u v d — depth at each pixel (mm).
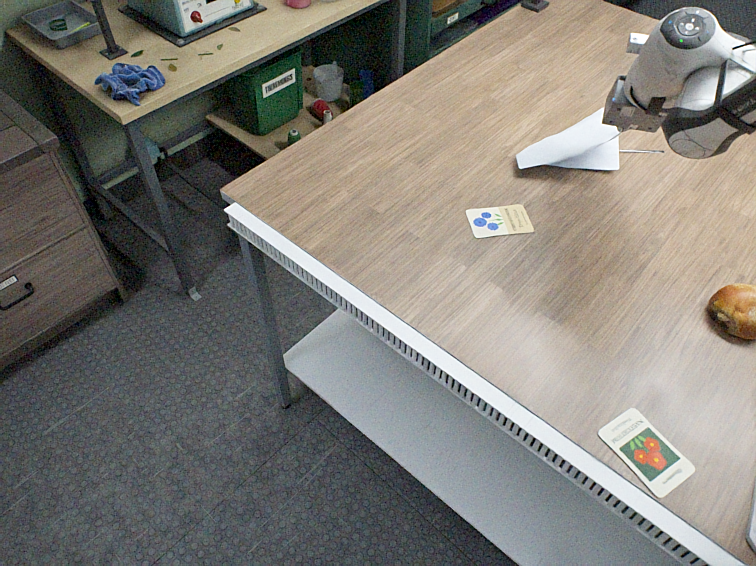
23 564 1598
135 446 1816
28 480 1745
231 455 1801
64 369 1989
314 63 2869
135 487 1735
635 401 916
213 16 1837
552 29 1664
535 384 933
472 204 1198
